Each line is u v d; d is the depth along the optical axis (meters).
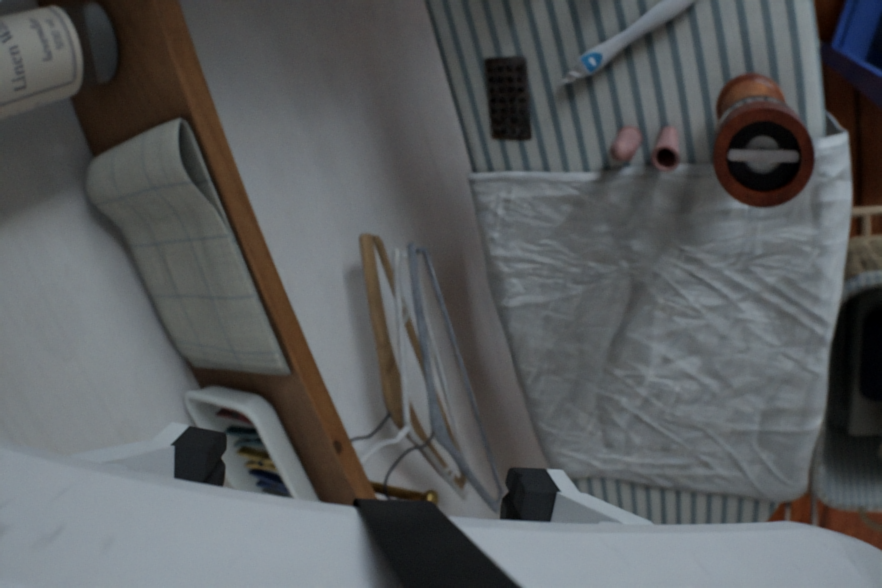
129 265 0.465
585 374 0.681
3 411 0.362
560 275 0.633
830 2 0.946
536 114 0.557
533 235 0.625
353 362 0.724
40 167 0.392
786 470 0.587
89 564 0.059
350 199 0.727
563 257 0.620
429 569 0.061
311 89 0.665
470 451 0.982
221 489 0.087
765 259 0.502
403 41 0.835
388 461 0.780
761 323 0.534
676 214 0.529
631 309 0.607
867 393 0.720
